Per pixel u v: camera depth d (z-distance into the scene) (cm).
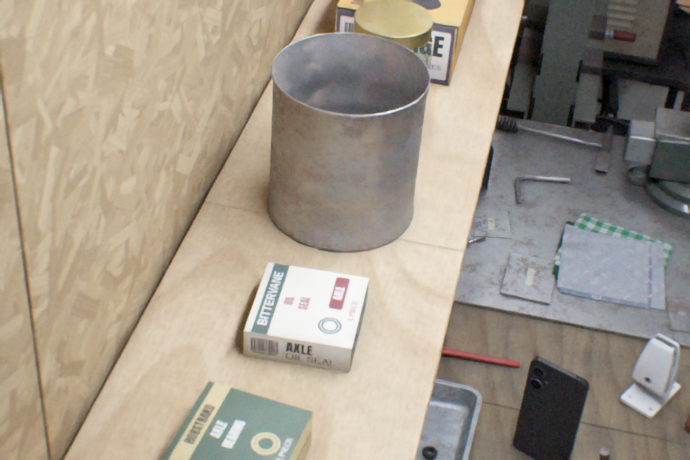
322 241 101.5
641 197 205.1
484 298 181.7
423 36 109.2
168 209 97.9
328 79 106.0
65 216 75.8
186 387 88.4
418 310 96.8
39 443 78.8
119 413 85.9
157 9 85.8
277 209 103.2
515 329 177.6
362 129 94.5
